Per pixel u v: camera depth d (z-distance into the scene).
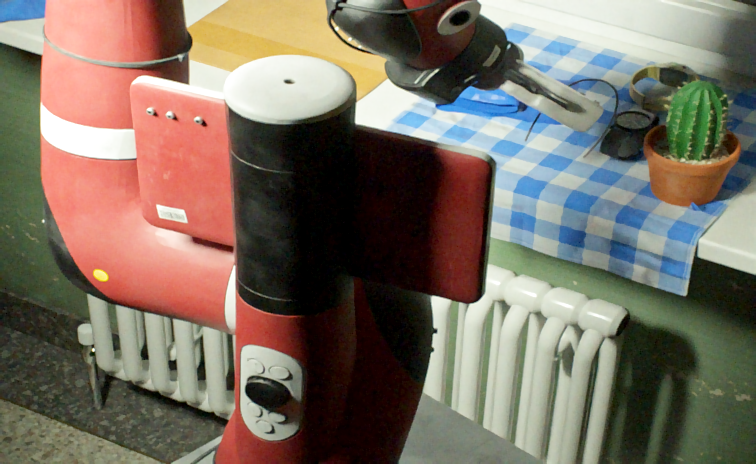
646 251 1.950
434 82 1.775
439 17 1.705
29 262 2.977
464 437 1.785
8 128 2.766
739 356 2.348
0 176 2.858
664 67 2.111
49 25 1.417
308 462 1.477
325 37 2.208
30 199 2.860
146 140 1.373
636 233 1.941
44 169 1.501
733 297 2.285
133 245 1.484
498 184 1.993
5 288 3.059
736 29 2.092
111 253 1.491
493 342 2.427
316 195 1.285
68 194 1.486
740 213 1.949
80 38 1.399
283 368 1.407
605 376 2.365
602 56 2.187
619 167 2.010
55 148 1.472
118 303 1.535
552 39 2.215
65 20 1.397
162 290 1.488
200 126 1.339
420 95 1.794
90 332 2.824
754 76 2.151
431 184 1.294
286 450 1.466
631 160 2.021
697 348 2.375
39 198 2.847
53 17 1.407
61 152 1.468
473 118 2.082
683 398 2.450
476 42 1.759
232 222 1.342
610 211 1.948
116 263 1.494
